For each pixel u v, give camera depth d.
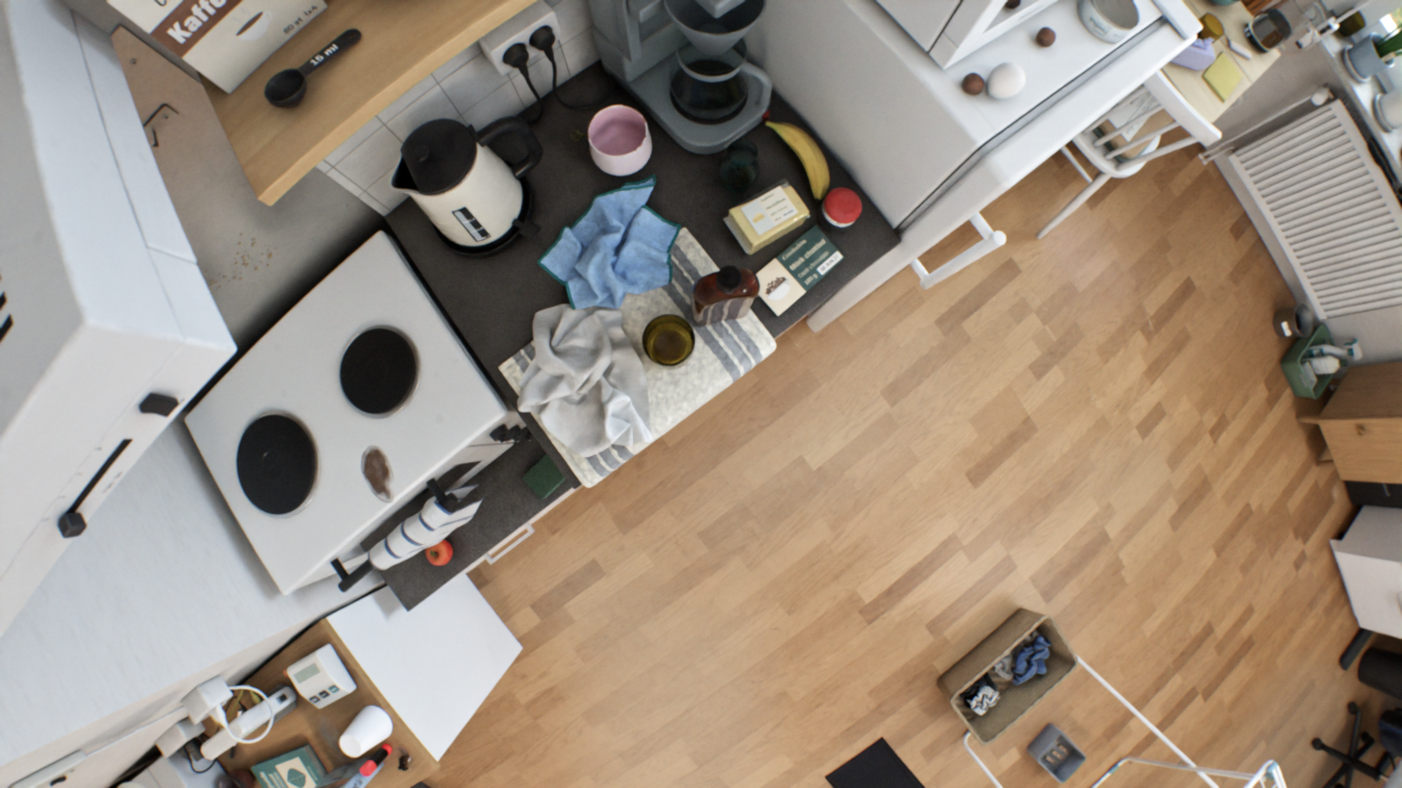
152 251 0.302
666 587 1.823
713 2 0.649
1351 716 1.782
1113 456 1.842
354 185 0.832
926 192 0.809
